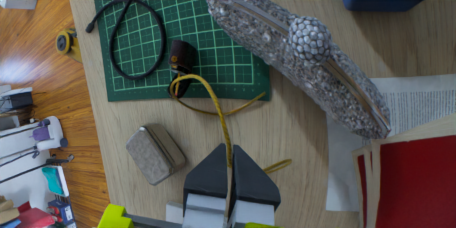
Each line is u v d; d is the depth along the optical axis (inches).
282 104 7.38
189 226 4.18
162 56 11.05
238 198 3.89
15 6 61.96
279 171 8.65
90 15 13.69
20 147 92.11
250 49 6.16
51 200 107.17
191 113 11.57
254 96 8.29
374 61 2.46
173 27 9.79
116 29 12.42
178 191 14.49
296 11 4.60
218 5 4.74
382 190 2.85
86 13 13.86
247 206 3.76
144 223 5.22
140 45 11.93
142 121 14.60
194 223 4.16
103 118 17.46
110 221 5.44
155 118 13.68
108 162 19.15
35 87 89.93
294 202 8.36
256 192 3.70
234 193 4.31
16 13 79.00
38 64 81.20
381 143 2.65
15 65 97.55
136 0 10.19
